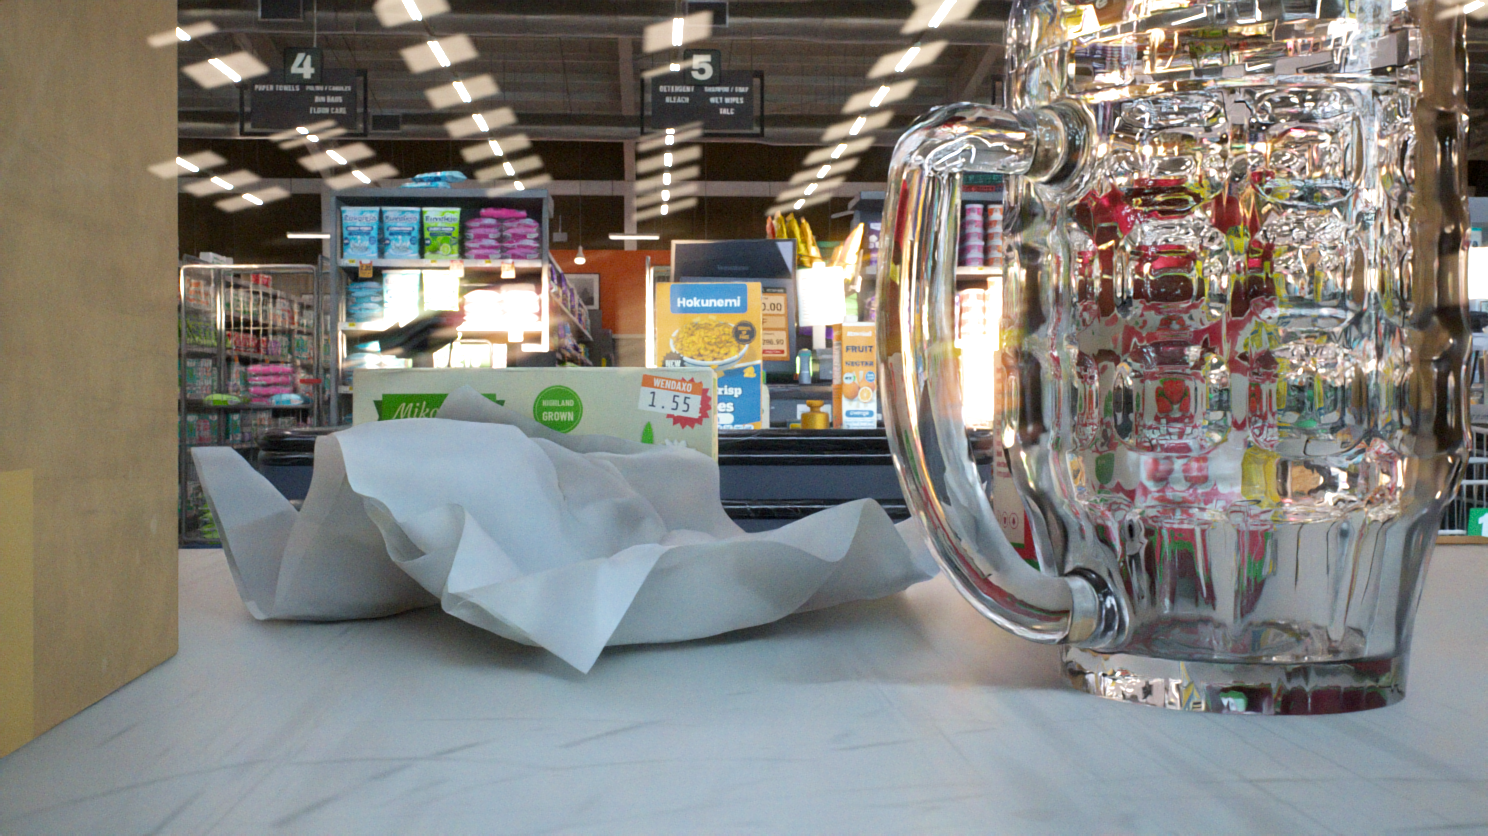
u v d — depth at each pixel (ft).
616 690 1.070
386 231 26.031
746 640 1.295
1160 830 0.717
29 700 0.896
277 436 7.306
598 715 0.984
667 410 1.823
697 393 1.824
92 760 0.862
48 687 0.931
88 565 1.005
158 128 1.168
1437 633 1.327
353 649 1.252
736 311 8.961
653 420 1.823
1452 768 0.837
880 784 0.805
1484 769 0.835
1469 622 1.393
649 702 1.027
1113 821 0.733
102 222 1.035
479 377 1.825
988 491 7.339
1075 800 0.771
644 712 0.994
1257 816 0.741
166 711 1.000
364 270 25.880
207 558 1.996
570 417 1.824
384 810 0.755
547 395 1.824
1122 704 1.017
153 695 1.055
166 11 1.190
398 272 26.090
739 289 8.961
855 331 9.152
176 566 1.215
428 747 0.893
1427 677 1.115
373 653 1.231
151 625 1.147
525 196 25.958
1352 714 0.983
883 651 1.236
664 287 8.981
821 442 7.244
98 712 0.997
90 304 1.010
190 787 0.801
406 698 1.043
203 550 2.106
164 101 1.184
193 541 25.820
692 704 1.020
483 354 20.311
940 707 1.008
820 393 13.994
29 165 0.902
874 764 0.849
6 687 0.862
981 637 1.309
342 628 1.369
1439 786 0.798
